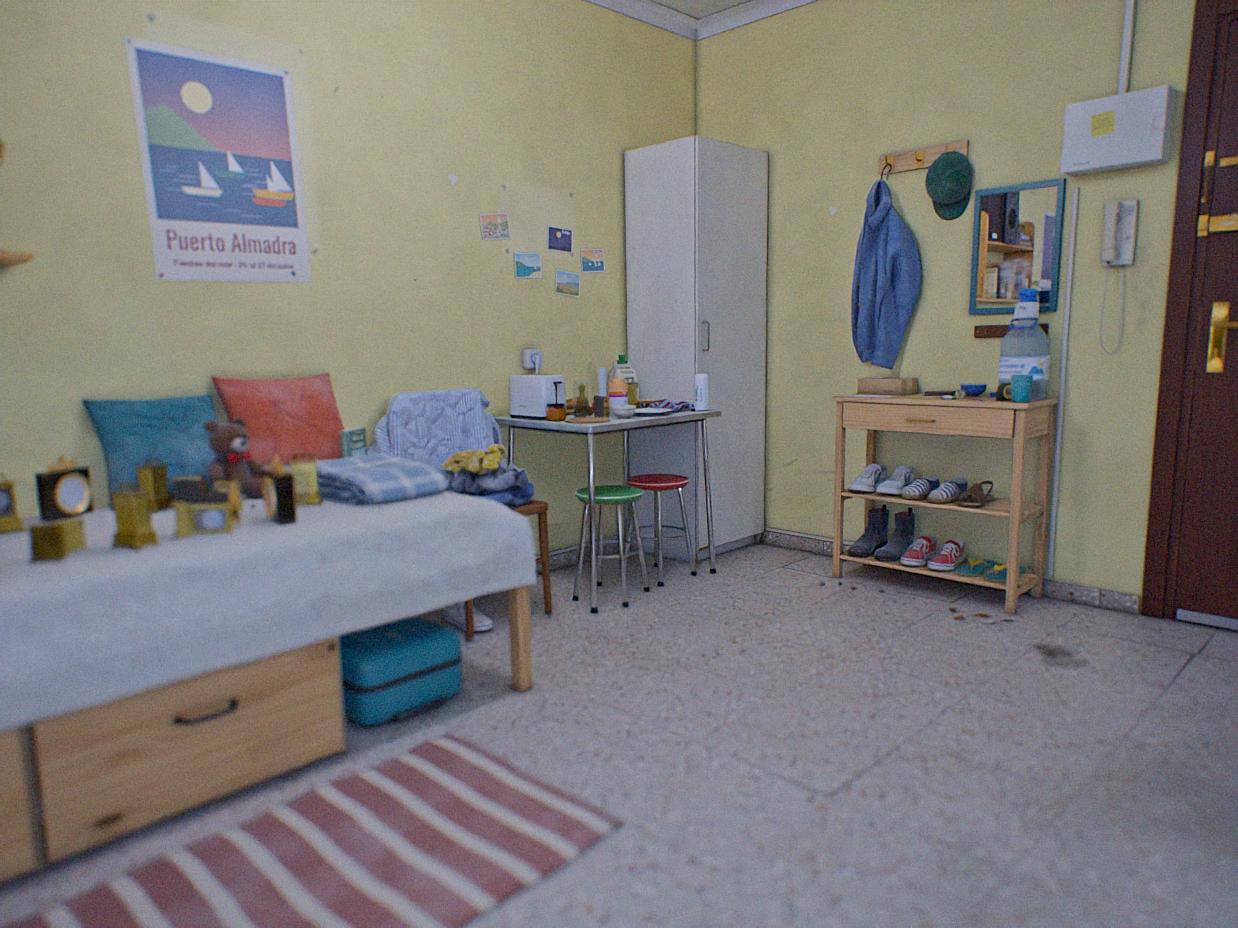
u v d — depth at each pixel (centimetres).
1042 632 304.6
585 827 186.6
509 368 367.7
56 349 250.0
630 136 406.0
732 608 336.1
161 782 191.0
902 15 358.0
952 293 356.9
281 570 204.8
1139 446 316.1
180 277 271.3
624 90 400.3
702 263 381.9
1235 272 290.6
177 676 187.4
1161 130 292.3
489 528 248.1
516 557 251.7
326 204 303.0
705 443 376.5
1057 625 311.6
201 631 190.1
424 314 335.3
